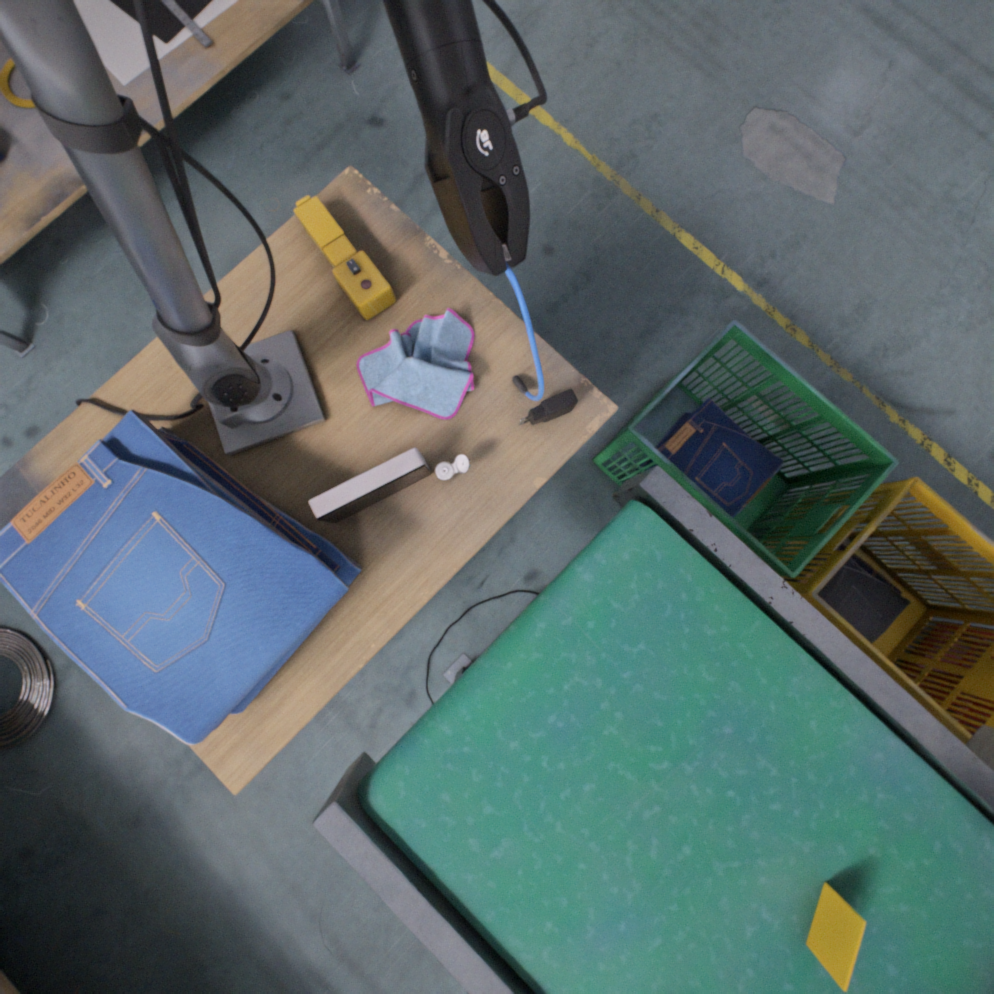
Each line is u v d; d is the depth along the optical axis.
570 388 0.576
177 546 0.461
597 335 1.372
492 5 0.332
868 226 1.411
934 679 1.098
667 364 1.362
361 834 0.501
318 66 1.477
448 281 0.593
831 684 0.535
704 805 0.520
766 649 0.540
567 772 0.524
